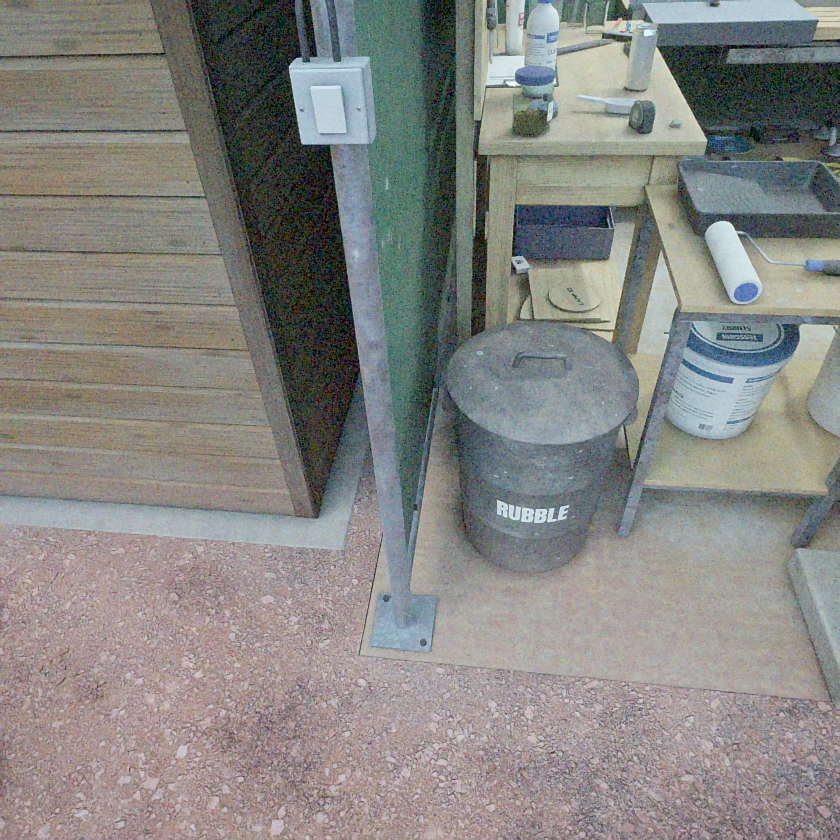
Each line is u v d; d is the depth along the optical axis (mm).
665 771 1346
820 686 1455
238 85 1176
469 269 1877
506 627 1596
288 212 1483
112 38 1035
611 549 1748
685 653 1526
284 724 1454
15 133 1171
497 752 1388
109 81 1082
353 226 858
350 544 1804
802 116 3416
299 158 1542
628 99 1696
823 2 2649
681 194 1553
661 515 1822
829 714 1415
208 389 1563
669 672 1495
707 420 1656
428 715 1452
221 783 1370
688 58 3300
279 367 1478
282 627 1627
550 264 2444
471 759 1381
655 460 1658
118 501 1933
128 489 1884
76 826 1323
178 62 1046
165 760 1408
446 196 2215
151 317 1424
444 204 2159
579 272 2342
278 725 1453
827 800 1295
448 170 2255
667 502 1855
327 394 1914
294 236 1535
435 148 1810
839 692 1396
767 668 1491
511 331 1550
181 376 1539
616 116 1684
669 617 1595
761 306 1226
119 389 1597
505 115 1729
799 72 3280
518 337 1528
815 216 1359
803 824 1267
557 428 1313
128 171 1190
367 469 2006
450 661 1539
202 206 1222
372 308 950
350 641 1591
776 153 3088
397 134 1171
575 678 1497
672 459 1657
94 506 1947
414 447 1646
